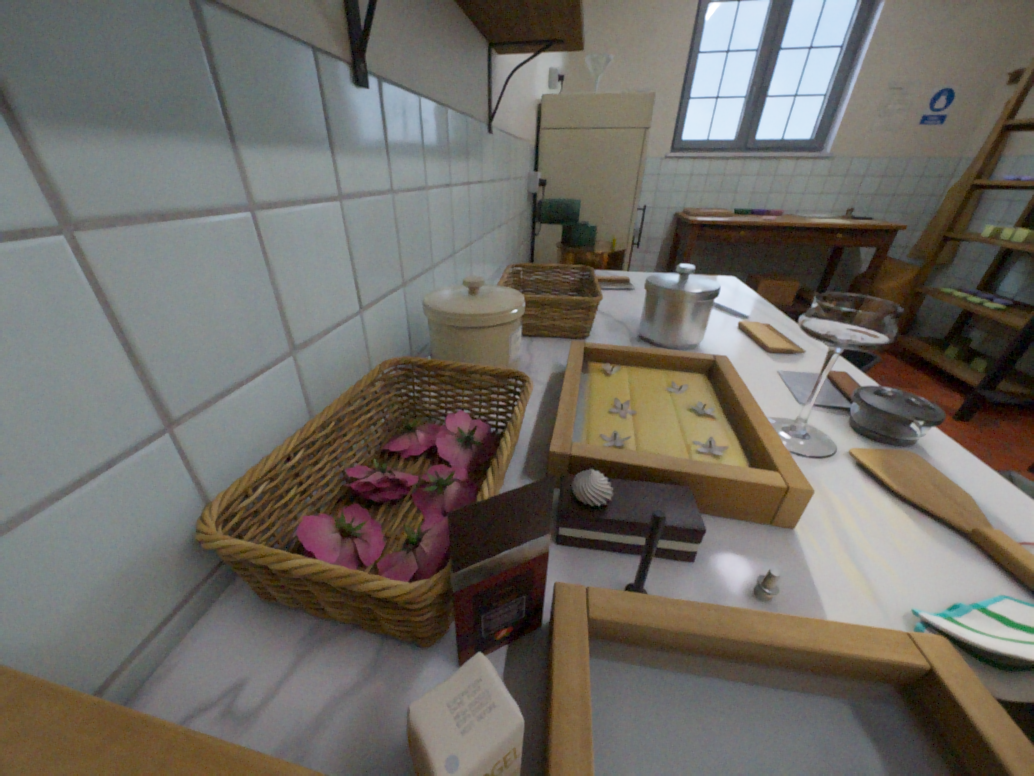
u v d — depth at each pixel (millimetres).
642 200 3454
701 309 695
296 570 233
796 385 609
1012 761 186
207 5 262
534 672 262
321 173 390
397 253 568
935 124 2843
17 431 193
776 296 3196
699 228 2945
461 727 155
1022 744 192
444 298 577
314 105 371
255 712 242
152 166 239
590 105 1671
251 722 238
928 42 2658
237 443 323
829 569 331
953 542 356
